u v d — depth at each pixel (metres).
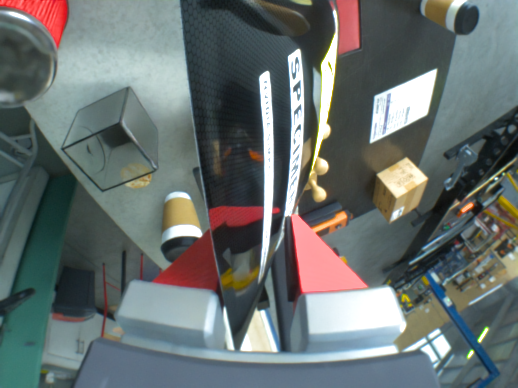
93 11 0.247
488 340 5.557
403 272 3.578
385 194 0.679
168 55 0.294
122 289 1.766
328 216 0.675
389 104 0.555
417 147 0.700
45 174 1.447
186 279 0.057
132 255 2.157
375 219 3.102
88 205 1.701
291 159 0.071
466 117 2.503
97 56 0.272
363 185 0.712
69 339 1.904
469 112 2.470
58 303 1.695
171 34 0.283
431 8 0.408
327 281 0.054
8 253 0.916
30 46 0.138
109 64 0.280
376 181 0.714
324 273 0.056
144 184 0.378
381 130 0.596
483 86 2.303
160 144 0.355
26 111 1.234
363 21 0.427
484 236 7.707
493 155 1.942
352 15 0.400
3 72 0.136
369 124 0.572
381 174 0.695
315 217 0.683
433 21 0.426
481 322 7.185
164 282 0.056
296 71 0.064
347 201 0.735
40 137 1.336
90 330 2.268
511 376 3.384
